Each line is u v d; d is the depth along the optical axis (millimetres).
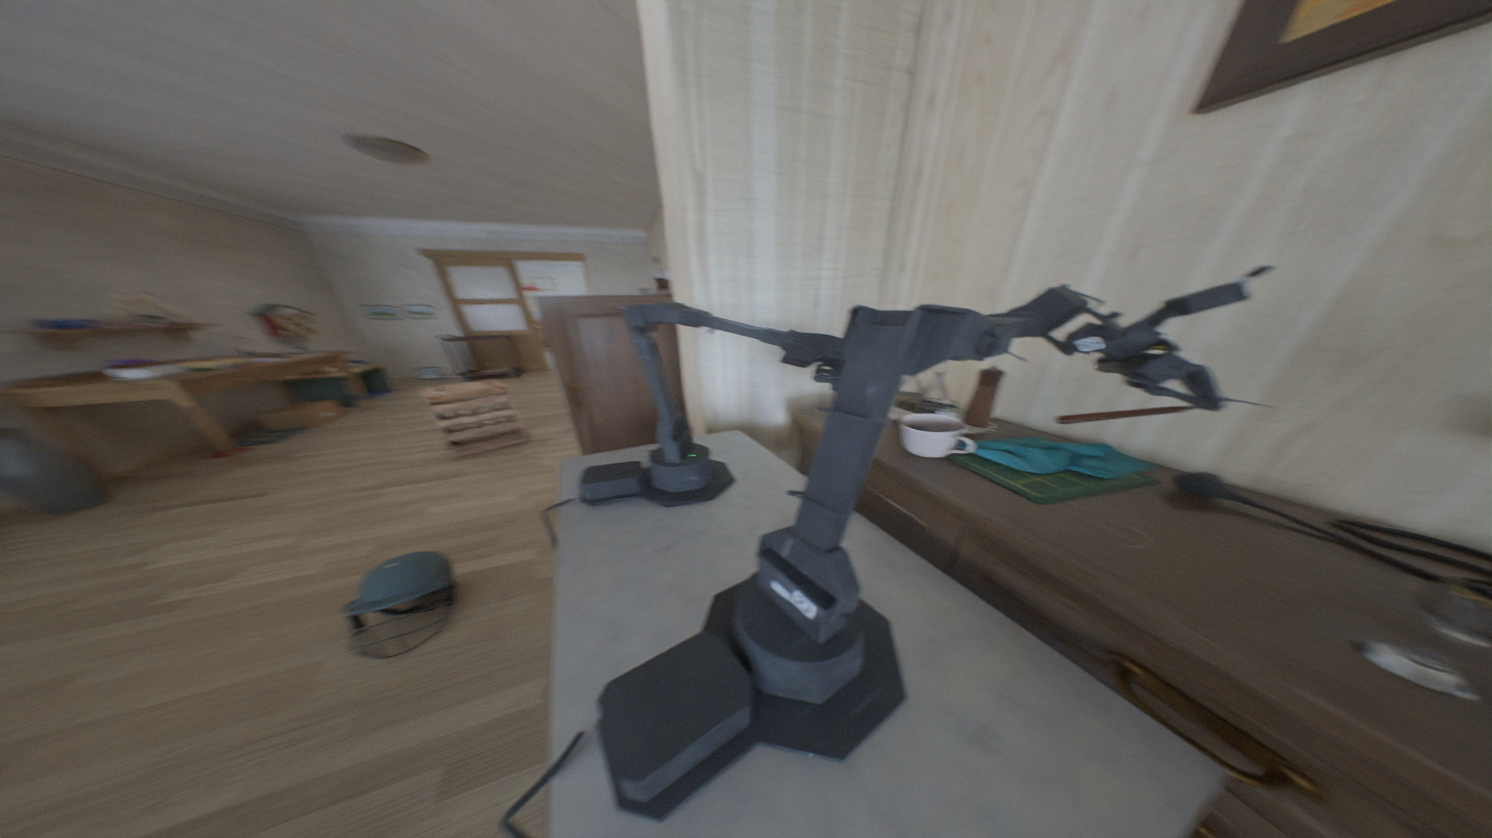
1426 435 403
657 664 313
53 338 2023
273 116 1979
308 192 3226
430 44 1471
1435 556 372
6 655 1023
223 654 1012
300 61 1553
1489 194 352
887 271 1092
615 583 463
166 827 671
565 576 477
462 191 3288
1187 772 268
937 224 907
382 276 4444
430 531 1558
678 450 649
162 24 1342
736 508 628
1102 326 402
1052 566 392
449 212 3977
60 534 1594
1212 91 471
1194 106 488
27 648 1043
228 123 2041
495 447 2452
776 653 298
